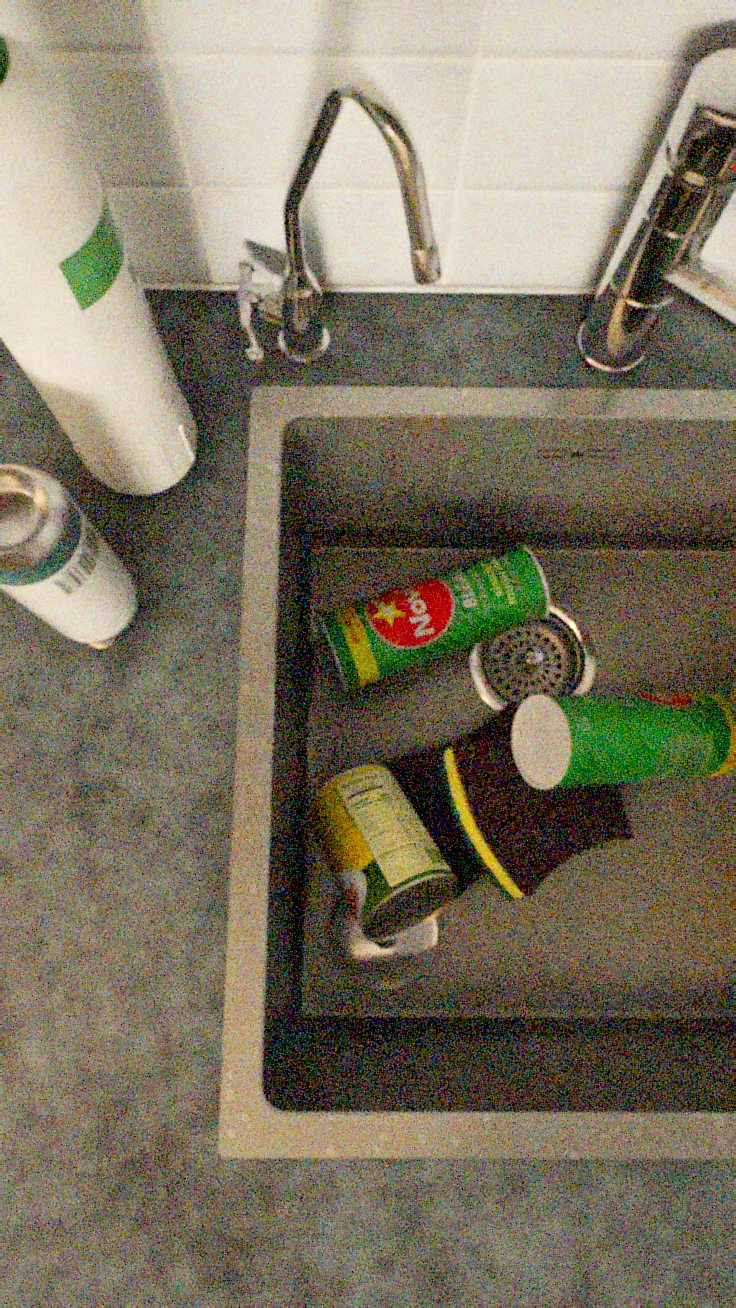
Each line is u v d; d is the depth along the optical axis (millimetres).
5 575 331
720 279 394
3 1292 375
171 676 448
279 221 457
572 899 614
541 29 350
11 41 252
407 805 566
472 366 498
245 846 425
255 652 450
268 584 460
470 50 359
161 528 469
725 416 490
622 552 682
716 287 393
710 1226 385
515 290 508
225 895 420
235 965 410
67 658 450
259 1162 389
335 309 507
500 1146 391
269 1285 377
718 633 667
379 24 348
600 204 445
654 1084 446
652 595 675
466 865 595
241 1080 397
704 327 507
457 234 467
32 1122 393
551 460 543
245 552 465
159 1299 375
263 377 494
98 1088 397
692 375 498
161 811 430
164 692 446
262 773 434
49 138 254
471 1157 390
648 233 395
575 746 516
